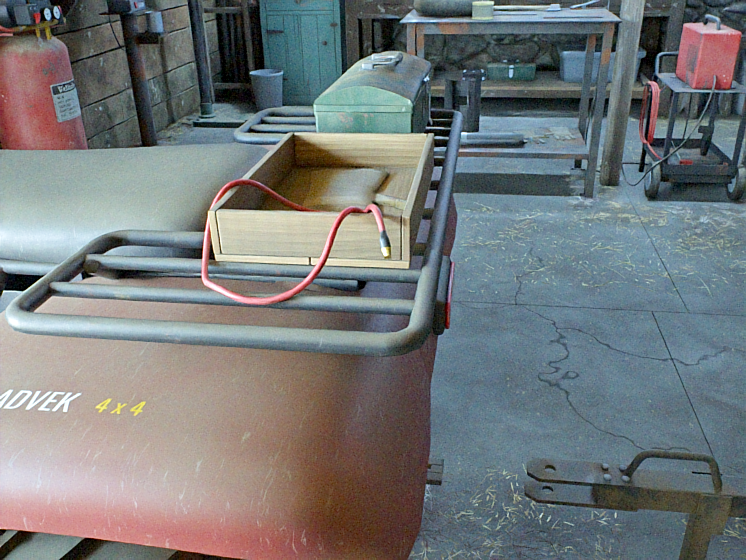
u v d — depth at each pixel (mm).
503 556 1491
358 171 994
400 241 728
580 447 1802
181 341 643
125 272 959
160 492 592
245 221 745
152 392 681
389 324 899
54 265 975
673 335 2291
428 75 1261
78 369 721
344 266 756
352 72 1191
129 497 594
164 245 850
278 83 5322
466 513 1601
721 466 1727
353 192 912
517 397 2002
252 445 623
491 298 2551
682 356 2177
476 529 1561
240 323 808
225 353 746
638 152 4197
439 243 803
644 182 3529
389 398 761
